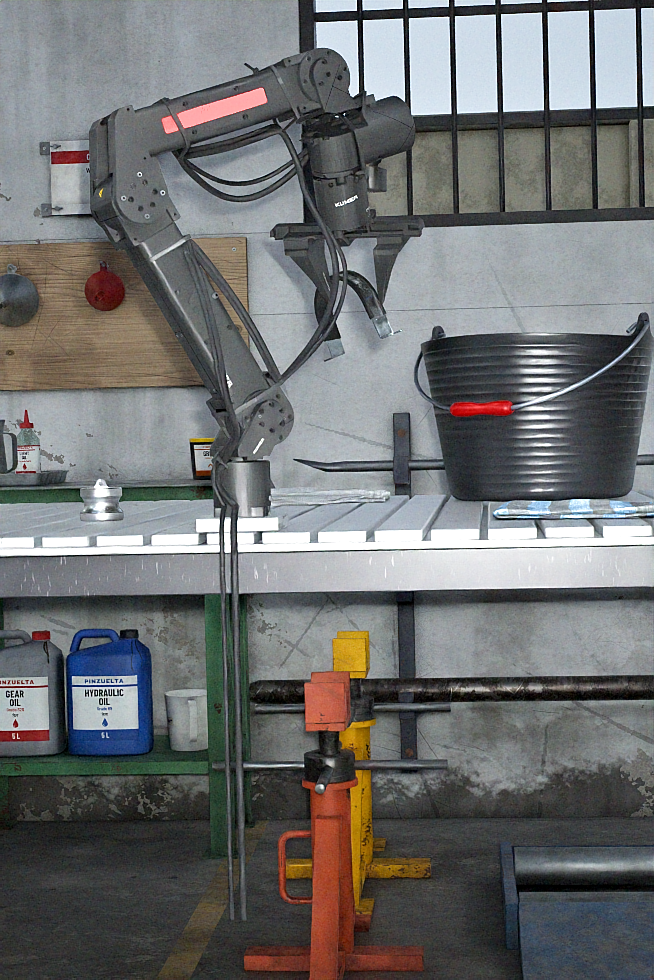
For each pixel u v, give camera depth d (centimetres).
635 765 436.1
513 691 426.5
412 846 411.5
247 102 186.7
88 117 441.9
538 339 239.1
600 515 194.3
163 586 186.3
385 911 356.3
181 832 431.8
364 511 226.8
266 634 442.5
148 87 440.5
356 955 317.0
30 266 442.3
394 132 193.4
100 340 441.5
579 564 182.1
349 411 439.0
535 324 434.7
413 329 437.1
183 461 442.8
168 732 445.3
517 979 310.3
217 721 403.7
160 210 181.0
